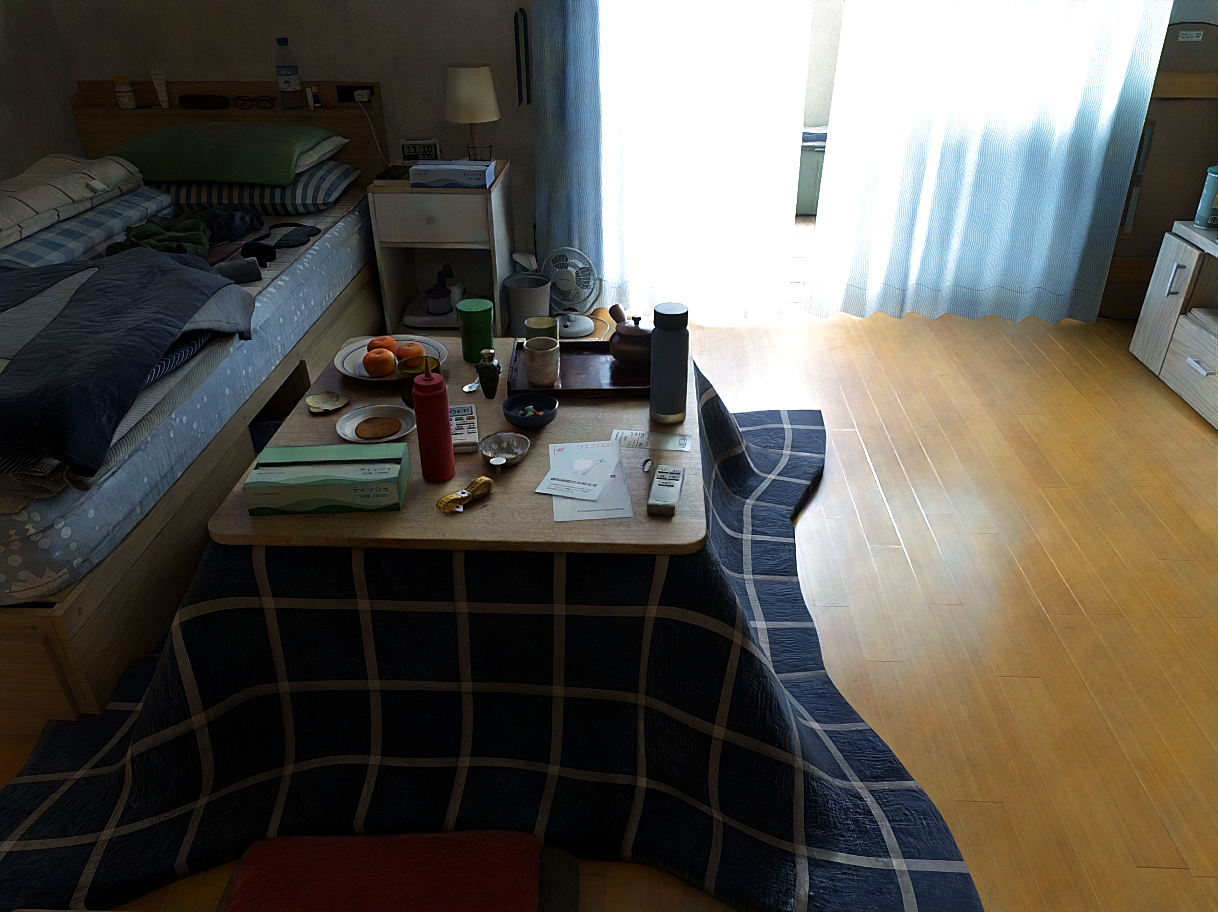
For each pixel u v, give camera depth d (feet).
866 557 6.272
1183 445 7.621
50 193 6.893
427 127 9.700
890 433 7.812
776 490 6.823
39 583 4.477
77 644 4.596
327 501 4.442
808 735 4.672
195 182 8.323
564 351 6.145
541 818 4.310
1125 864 4.212
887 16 8.563
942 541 6.434
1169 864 4.211
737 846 4.177
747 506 6.628
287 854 3.751
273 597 4.451
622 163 9.289
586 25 8.645
